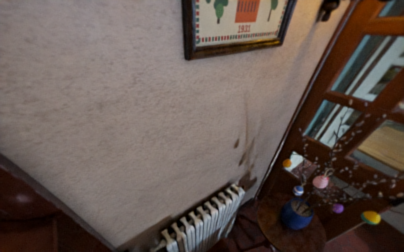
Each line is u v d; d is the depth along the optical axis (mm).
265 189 1836
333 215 1299
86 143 418
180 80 477
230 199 1054
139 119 469
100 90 370
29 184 366
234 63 565
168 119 532
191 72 484
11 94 299
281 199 1252
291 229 1085
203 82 532
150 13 346
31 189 371
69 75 326
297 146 1309
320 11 690
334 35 856
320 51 887
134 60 377
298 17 629
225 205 1040
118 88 390
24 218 401
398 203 945
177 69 452
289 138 1339
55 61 305
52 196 432
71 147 403
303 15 640
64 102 345
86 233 553
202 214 973
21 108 316
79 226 517
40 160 381
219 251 1580
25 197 374
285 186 1589
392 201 961
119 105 414
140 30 352
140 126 484
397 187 939
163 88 460
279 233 1063
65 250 550
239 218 1831
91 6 294
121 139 471
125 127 457
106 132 433
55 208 432
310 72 962
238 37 507
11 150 343
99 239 616
